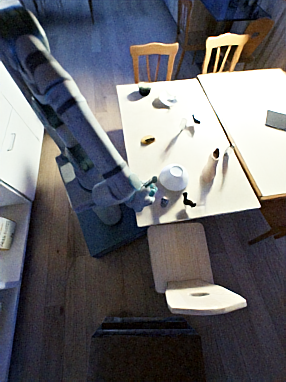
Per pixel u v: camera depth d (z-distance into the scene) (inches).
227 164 41.56
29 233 62.15
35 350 47.72
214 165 38.16
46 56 14.13
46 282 55.23
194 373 33.49
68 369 46.08
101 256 55.77
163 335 36.70
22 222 59.21
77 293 53.99
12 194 55.70
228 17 78.97
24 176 60.05
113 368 33.63
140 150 43.10
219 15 79.80
